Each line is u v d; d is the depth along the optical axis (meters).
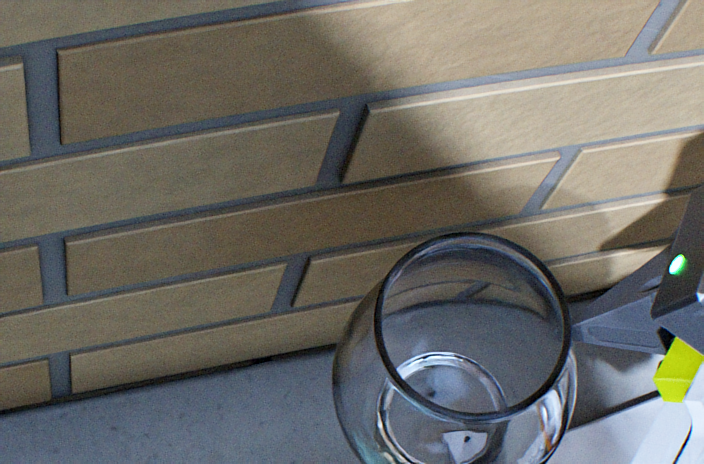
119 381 0.767
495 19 0.456
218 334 0.724
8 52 0.421
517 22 0.461
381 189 0.578
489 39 0.469
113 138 0.492
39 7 0.394
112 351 0.715
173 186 0.536
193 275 0.641
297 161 0.537
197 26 0.428
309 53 0.456
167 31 0.427
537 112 0.532
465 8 0.445
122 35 0.425
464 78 0.495
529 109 0.528
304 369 0.779
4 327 0.647
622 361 0.783
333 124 0.511
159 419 0.769
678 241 0.342
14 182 0.503
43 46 0.422
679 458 0.381
